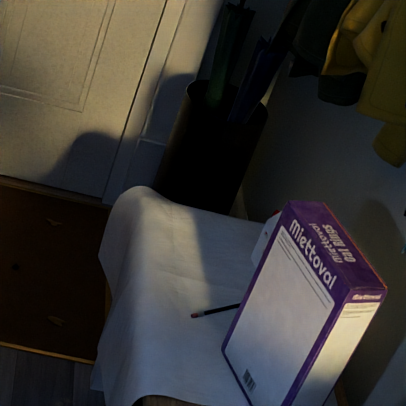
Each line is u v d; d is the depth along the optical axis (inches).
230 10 81.69
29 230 90.04
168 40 88.40
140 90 91.21
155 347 54.14
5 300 80.53
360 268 46.82
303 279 48.46
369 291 45.52
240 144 82.00
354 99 66.89
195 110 81.15
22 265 85.29
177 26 87.26
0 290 81.40
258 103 80.13
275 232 51.10
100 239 92.60
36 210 93.15
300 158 78.80
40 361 75.96
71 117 92.60
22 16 86.69
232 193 85.93
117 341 59.29
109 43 88.35
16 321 78.78
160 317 56.50
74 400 73.54
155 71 90.16
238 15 81.24
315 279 47.50
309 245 48.13
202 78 90.89
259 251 64.03
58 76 90.25
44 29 87.36
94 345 79.52
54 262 87.21
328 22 62.36
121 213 69.07
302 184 76.79
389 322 55.20
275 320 50.66
